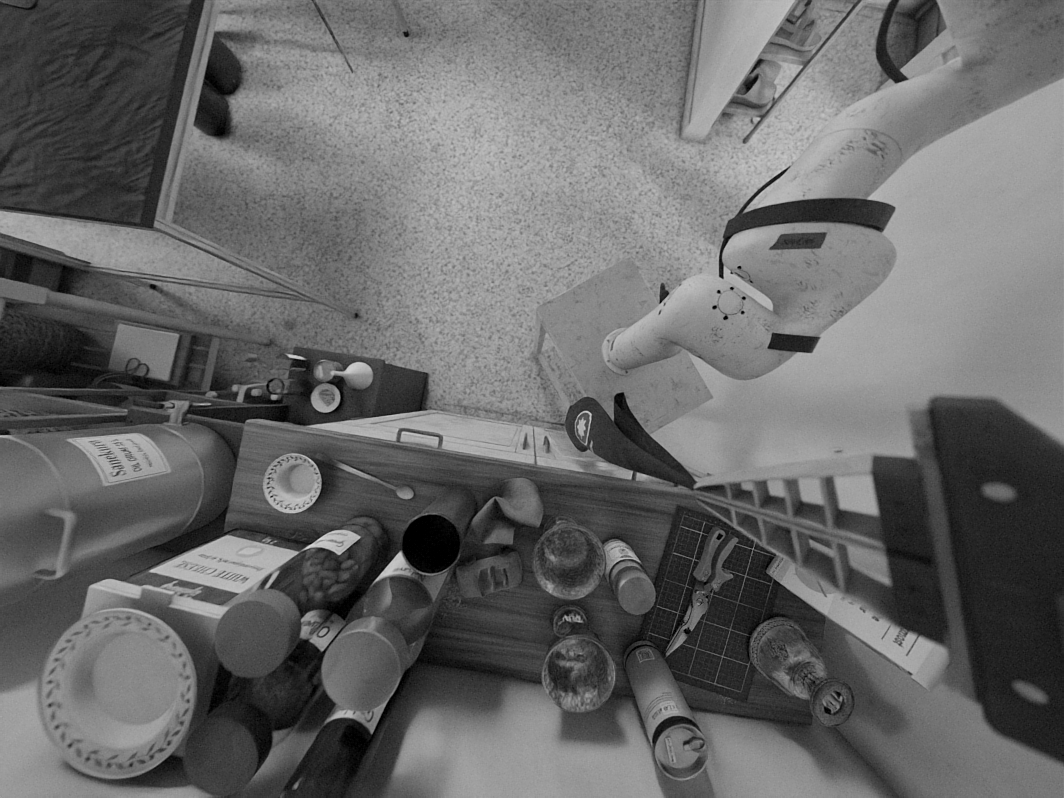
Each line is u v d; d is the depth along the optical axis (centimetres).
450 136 133.0
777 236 24.5
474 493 40.8
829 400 48.4
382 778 27.9
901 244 41.4
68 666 25.1
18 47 58.0
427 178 132.1
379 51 135.2
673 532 40.0
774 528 15.9
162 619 26.8
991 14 15.8
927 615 10.1
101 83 57.5
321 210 131.7
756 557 39.8
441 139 133.0
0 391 58.0
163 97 57.3
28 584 31.5
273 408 82.7
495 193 131.6
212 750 23.5
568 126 132.9
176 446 45.5
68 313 104.6
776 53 100.4
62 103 57.4
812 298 26.0
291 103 134.2
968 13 16.4
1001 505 8.2
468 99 133.8
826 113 132.6
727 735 36.8
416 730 32.3
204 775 23.4
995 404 8.6
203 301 130.1
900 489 10.1
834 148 21.9
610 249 130.1
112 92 57.4
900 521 10.3
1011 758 25.9
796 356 56.0
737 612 39.5
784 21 94.6
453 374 127.9
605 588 40.1
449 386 127.7
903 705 33.7
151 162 56.7
